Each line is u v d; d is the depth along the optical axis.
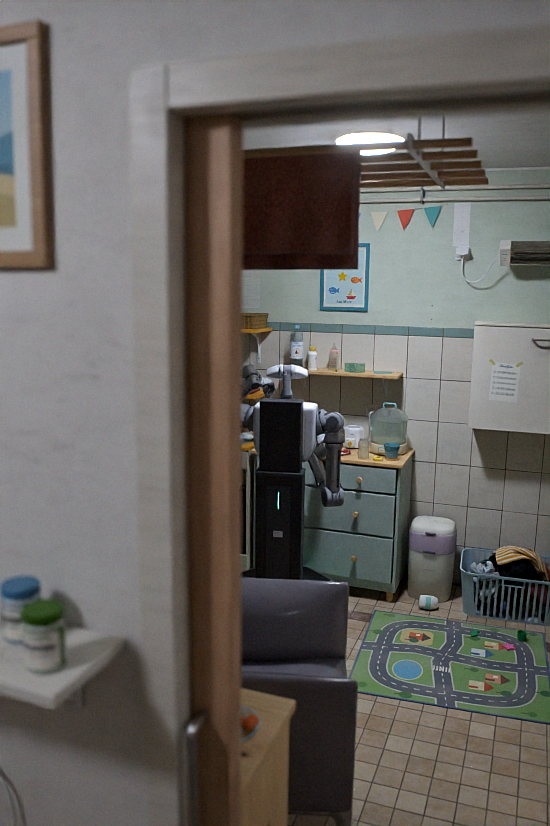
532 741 2.729
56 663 0.896
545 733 2.779
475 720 2.873
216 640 0.995
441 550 3.912
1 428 1.018
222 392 0.925
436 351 4.035
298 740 1.913
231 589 0.976
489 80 0.700
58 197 0.918
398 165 1.895
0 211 0.948
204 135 0.873
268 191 1.871
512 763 2.598
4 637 0.988
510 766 2.581
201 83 0.809
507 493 4.027
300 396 4.378
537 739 2.742
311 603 2.485
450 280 3.940
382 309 4.105
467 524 4.140
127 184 0.878
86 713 1.056
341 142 3.009
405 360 4.108
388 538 3.903
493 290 3.866
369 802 2.399
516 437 3.956
